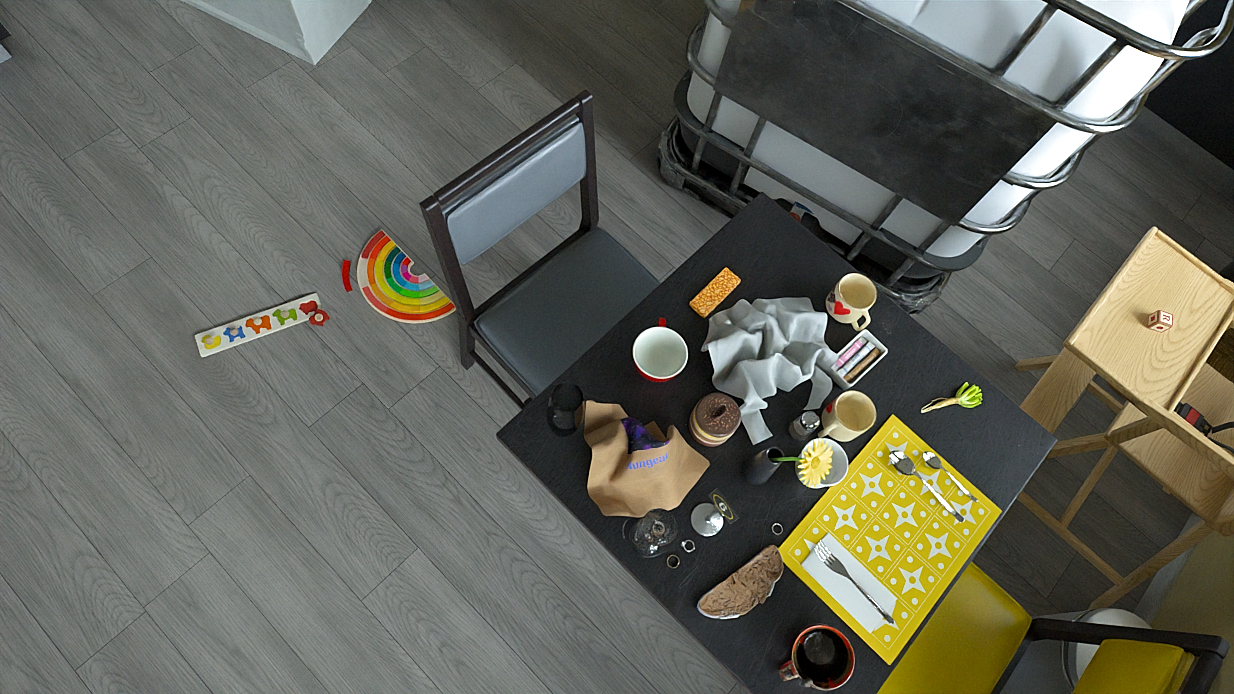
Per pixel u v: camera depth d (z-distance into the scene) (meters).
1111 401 2.236
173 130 2.444
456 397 2.208
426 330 2.277
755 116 2.131
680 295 1.573
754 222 1.663
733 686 1.991
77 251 2.250
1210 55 2.531
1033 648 1.876
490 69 2.681
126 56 2.532
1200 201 2.812
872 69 1.756
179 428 2.087
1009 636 1.666
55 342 2.139
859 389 1.536
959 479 1.480
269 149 2.456
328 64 2.611
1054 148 1.722
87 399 2.089
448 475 2.119
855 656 1.336
